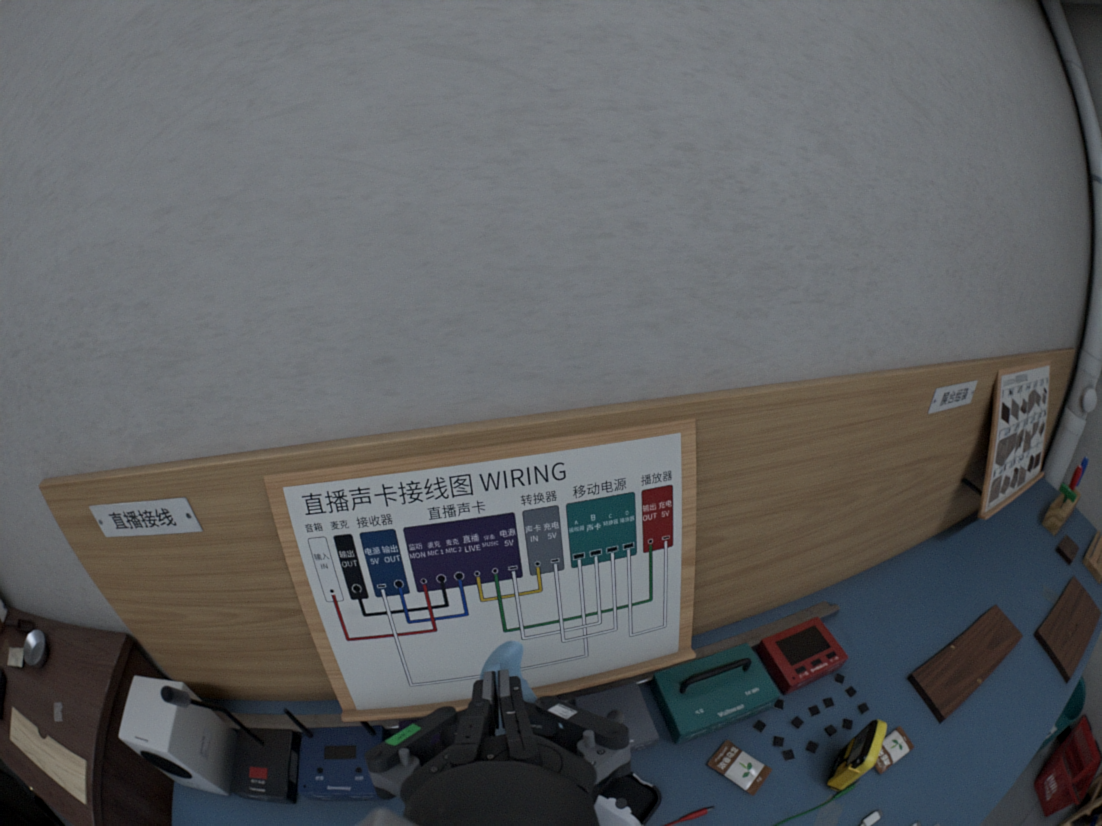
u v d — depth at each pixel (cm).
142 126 22.4
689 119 33.9
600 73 30.7
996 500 68.3
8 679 19.9
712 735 53.7
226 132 25.8
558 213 35.9
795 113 34.9
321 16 23.3
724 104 33.6
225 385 35.5
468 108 30.2
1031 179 44.3
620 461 46.1
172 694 31.7
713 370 47.0
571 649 49.2
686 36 29.9
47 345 27.0
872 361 52.5
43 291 24.5
